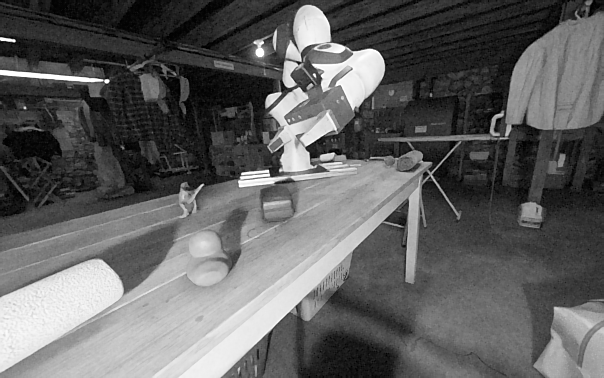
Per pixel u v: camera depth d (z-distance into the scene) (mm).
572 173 3221
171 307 339
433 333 1157
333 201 765
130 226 670
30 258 519
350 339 1156
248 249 491
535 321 1184
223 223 643
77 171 5323
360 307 1354
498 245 1895
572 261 1630
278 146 437
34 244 592
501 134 2076
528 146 3551
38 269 470
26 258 520
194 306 338
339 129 391
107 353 272
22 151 3810
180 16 1992
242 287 372
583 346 795
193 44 2663
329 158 1583
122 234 616
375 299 1407
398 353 1070
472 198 3022
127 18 2264
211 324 303
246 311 333
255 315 411
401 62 4212
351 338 1161
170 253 497
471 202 2884
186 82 2338
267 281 382
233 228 604
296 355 1094
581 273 1505
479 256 1764
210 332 292
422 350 1076
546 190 3128
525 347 1056
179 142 7349
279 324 1275
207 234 397
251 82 5086
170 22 2116
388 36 2810
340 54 470
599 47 1557
